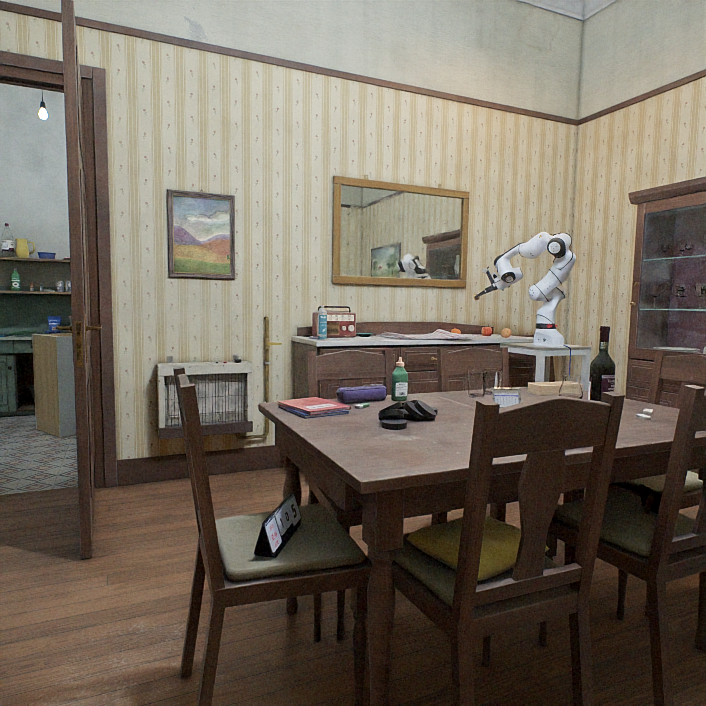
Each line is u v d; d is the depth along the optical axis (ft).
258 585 4.161
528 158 13.758
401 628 5.995
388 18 11.854
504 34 13.117
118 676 5.160
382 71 11.915
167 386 10.472
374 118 11.938
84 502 7.385
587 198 14.066
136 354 10.397
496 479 4.241
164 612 6.234
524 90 13.514
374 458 4.032
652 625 4.552
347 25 11.490
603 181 13.587
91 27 9.551
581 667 4.088
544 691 5.046
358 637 4.510
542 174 13.990
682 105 11.635
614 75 13.215
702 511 4.631
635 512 5.497
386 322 12.357
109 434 10.292
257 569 4.218
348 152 11.766
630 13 12.762
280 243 11.342
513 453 3.520
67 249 17.897
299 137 11.292
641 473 4.929
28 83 9.417
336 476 4.132
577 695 4.124
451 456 4.118
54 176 17.549
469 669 3.704
